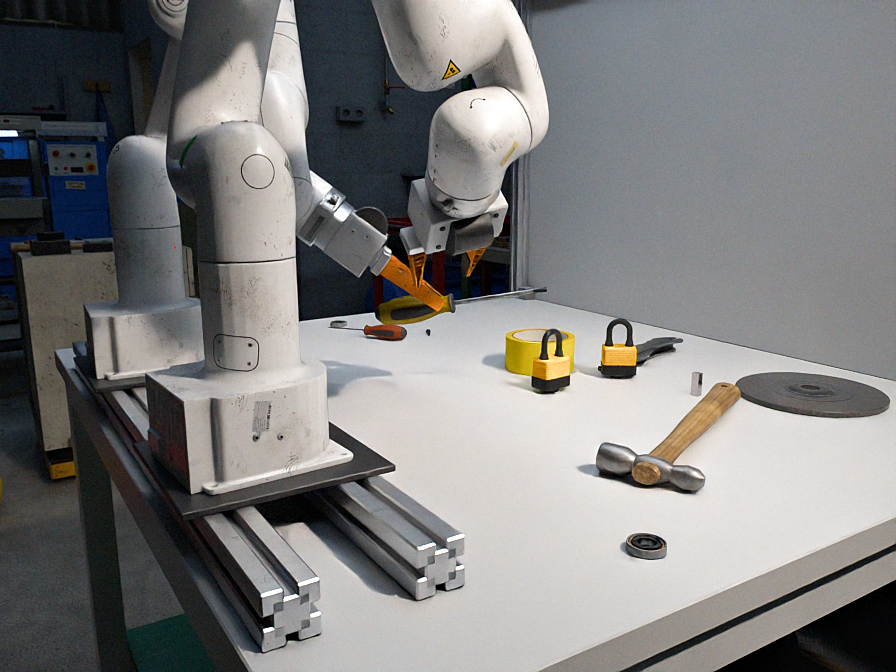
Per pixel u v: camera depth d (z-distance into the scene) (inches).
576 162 61.58
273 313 25.07
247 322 24.76
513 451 32.41
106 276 101.44
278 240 24.80
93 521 51.59
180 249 38.76
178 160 26.08
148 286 37.61
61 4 271.12
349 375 44.08
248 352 24.96
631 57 55.51
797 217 46.11
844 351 44.62
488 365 46.05
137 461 31.24
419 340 52.57
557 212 64.19
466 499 27.85
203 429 23.86
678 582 22.30
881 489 28.48
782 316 47.72
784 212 46.79
